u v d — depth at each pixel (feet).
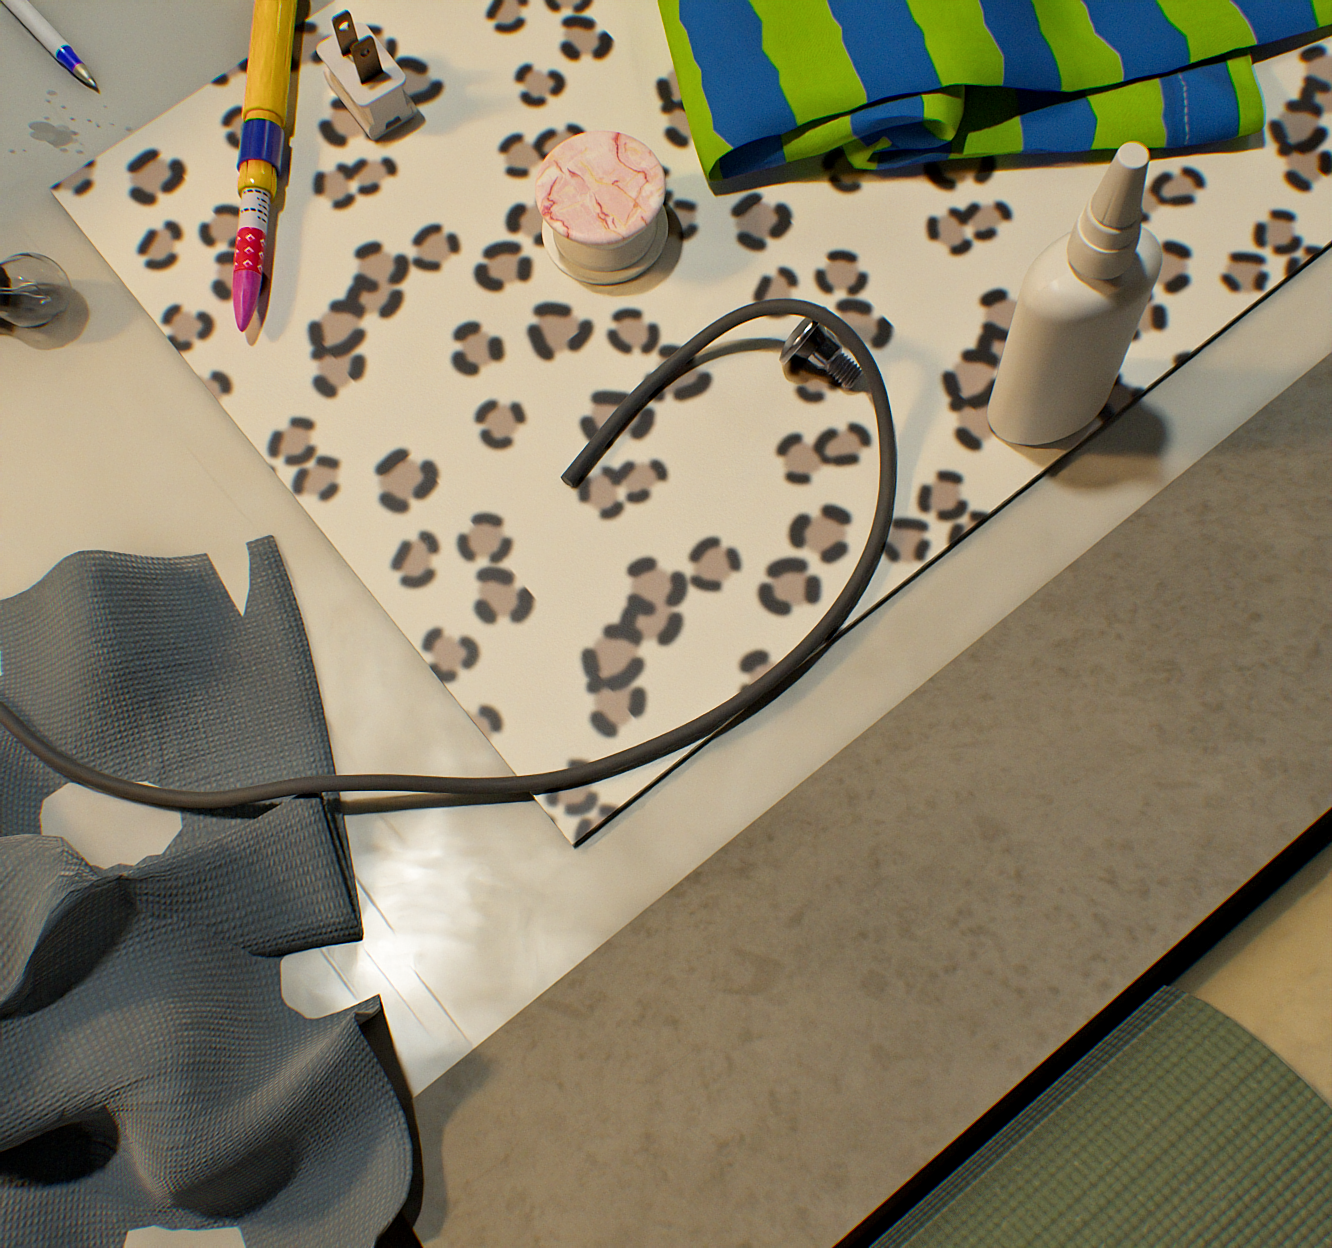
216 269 1.866
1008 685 1.641
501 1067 1.553
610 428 1.769
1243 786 1.482
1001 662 1.662
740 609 1.714
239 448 1.804
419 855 1.652
